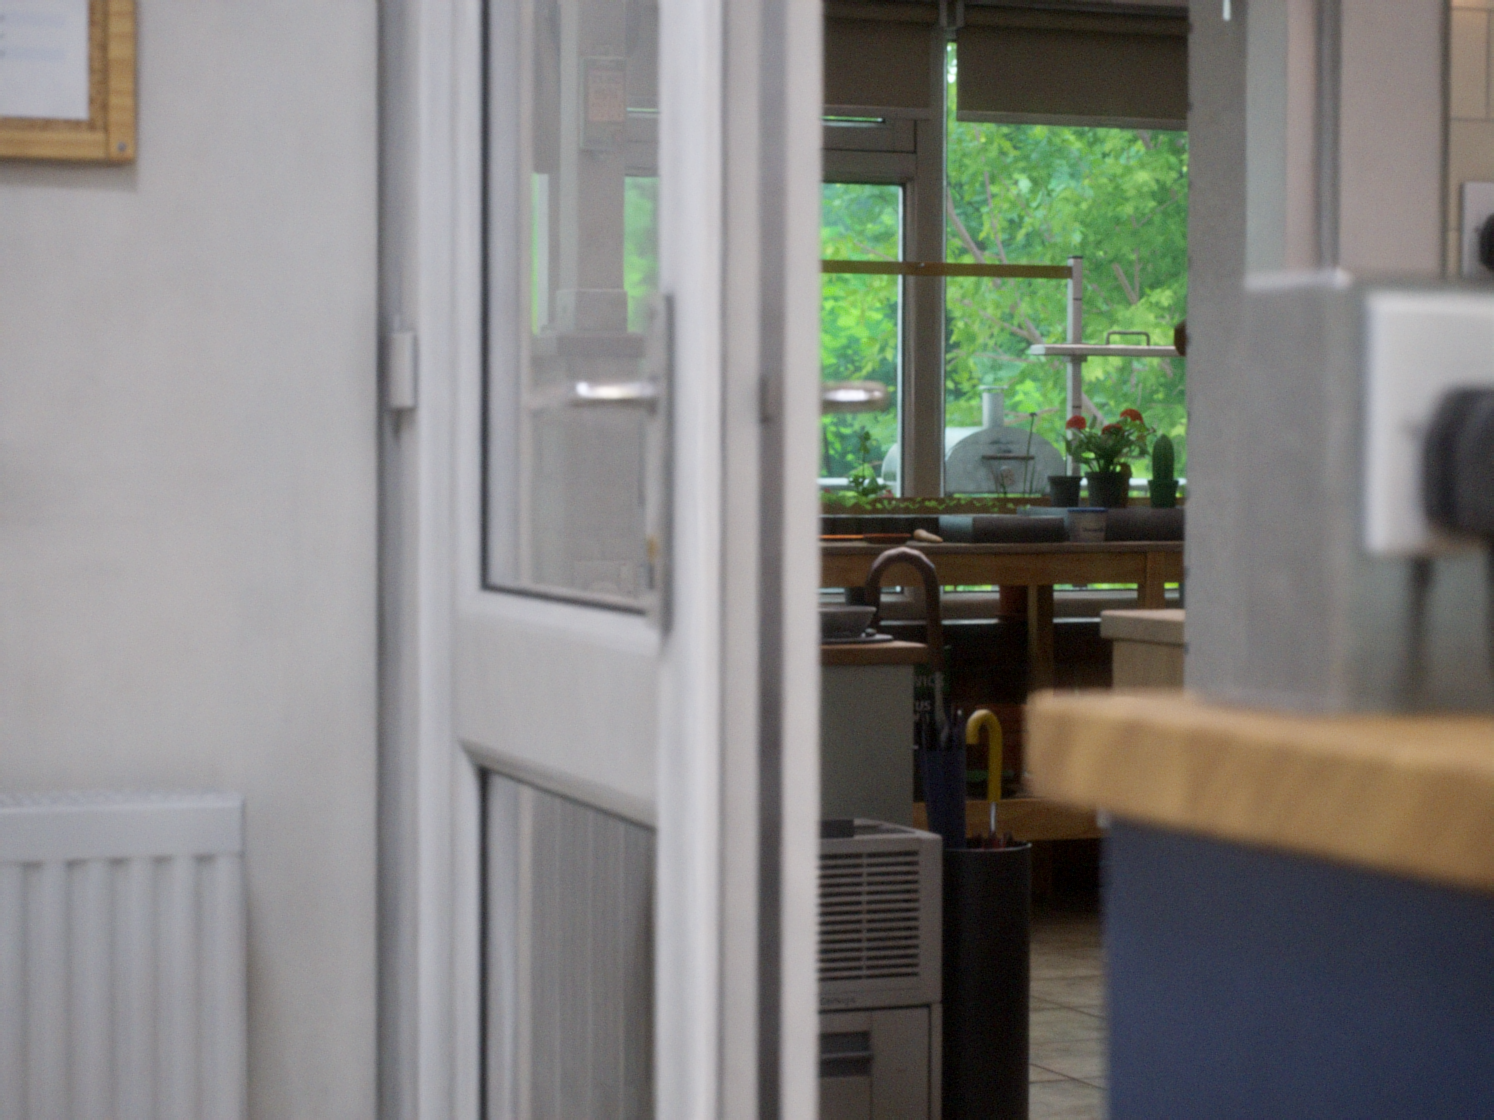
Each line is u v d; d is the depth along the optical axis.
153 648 2.884
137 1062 2.790
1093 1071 5.863
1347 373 1.231
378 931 2.984
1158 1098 1.284
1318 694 1.240
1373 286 1.234
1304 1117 1.193
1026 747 8.228
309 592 2.932
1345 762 1.131
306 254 2.922
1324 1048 1.182
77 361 2.854
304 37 2.916
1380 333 1.227
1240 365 3.452
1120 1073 1.310
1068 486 7.917
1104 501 7.826
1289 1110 1.202
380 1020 2.987
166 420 2.883
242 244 2.902
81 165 2.850
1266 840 1.177
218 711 2.906
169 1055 2.803
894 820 5.169
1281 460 1.261
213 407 2.897
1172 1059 1.274
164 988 2.801
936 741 4.990
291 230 2.917
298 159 2.917
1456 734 1.161
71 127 2.835
